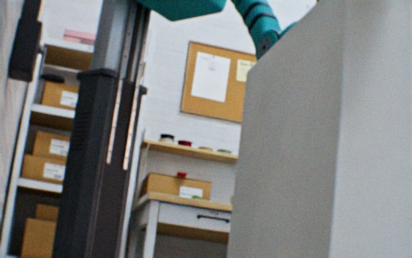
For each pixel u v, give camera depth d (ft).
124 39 5.452
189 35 13.296
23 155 11.805
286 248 2.883
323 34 2.906
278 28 5.523
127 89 5.431
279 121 3.286
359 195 2.535
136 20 5.581
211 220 10.437
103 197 5.133
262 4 5.617
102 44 5.440
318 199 2.645
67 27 12.703
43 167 10.832
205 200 11.493
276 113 3.353
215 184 12.735
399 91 2.686
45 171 10.823
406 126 2.657
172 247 12.256
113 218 5.205
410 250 2.538
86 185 5.061
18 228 11.634
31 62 7.153
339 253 2.461
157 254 12.157
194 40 13.298
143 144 12.175
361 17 2.721
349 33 2.688
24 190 11.395
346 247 2.473
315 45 2.980
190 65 13.113
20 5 7.123
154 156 12.562
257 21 5.520
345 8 2.715
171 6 5.530
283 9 13.969
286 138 3.144
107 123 5.224
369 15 2.734
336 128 2.598
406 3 2.799
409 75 2.717
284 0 14.026
